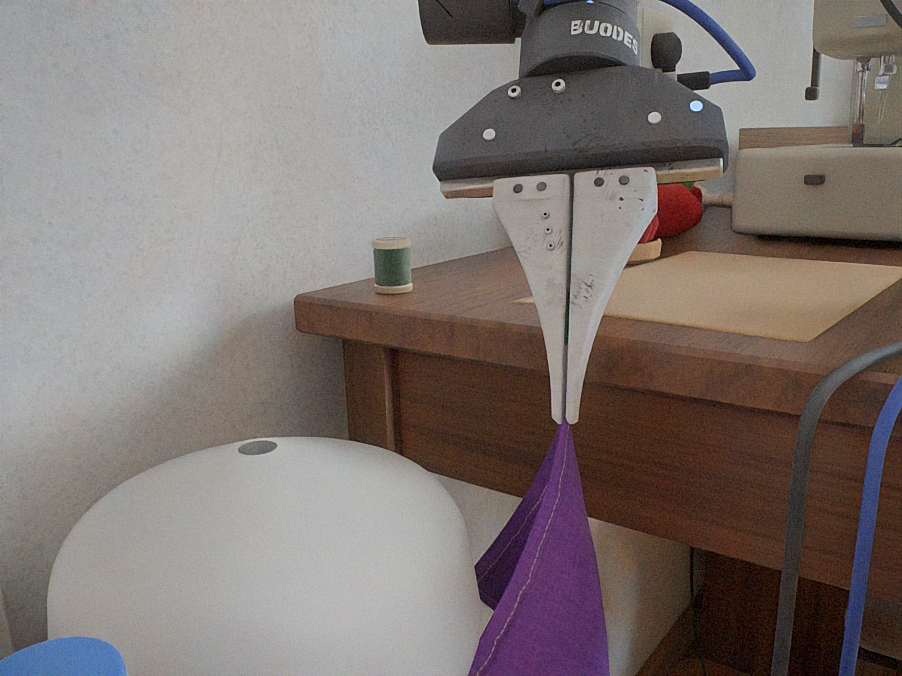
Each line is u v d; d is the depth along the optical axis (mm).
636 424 386
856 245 622
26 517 380
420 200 598
